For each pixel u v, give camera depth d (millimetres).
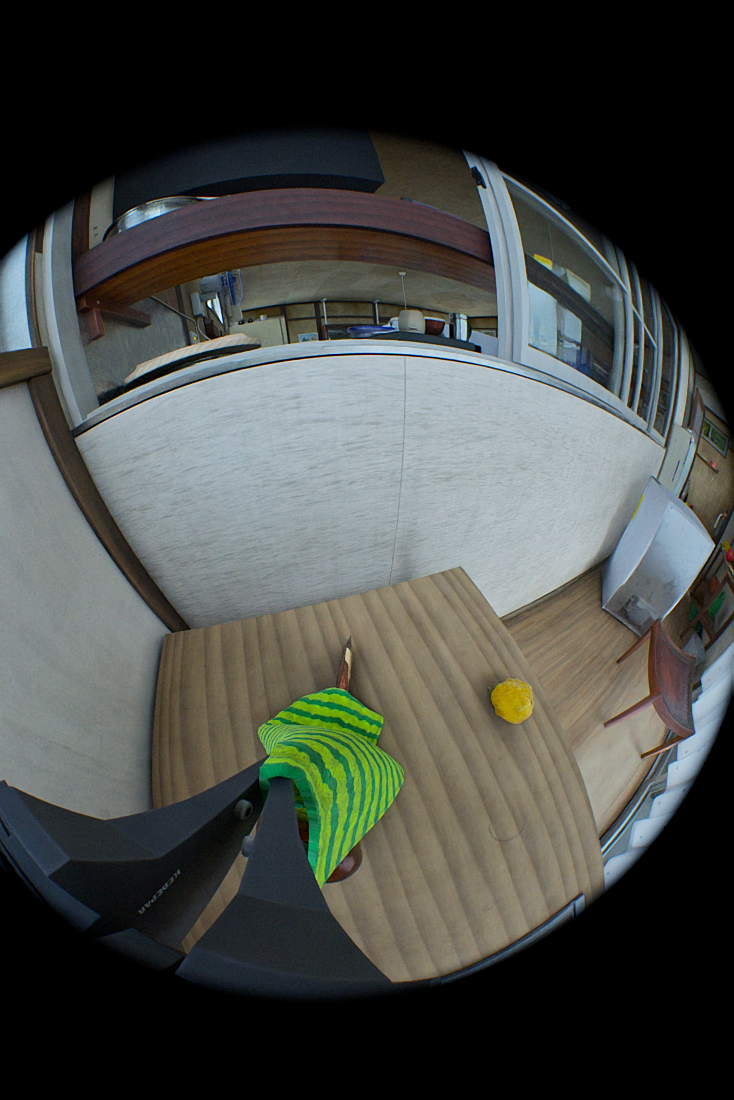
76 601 253
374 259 320
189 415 294
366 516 479
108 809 150
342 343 285
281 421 332
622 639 745
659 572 502
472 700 310
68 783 120
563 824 107
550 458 451
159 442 306
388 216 145
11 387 103
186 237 138
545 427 388
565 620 976
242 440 339
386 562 578
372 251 277
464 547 605
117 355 338
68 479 246
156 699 360
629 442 429
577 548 830
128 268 146
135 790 217
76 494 265
